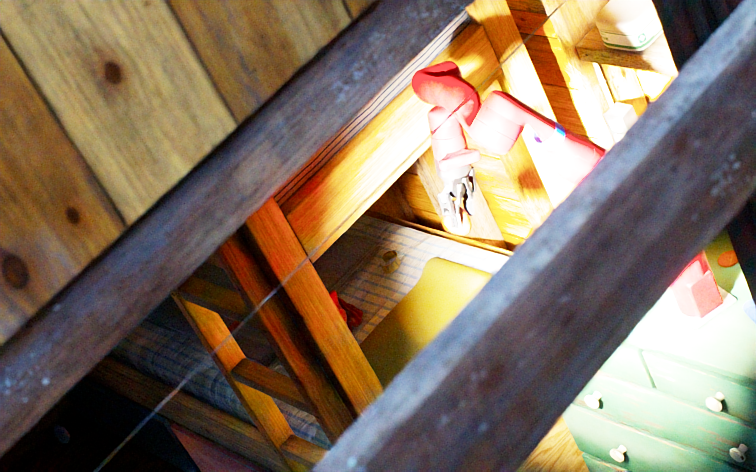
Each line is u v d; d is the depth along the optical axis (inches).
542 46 157.27
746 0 63.75
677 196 60.92
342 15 78.33
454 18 84.62
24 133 67.86
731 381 128.33
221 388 175.86
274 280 134.26
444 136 131.56
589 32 143.81
